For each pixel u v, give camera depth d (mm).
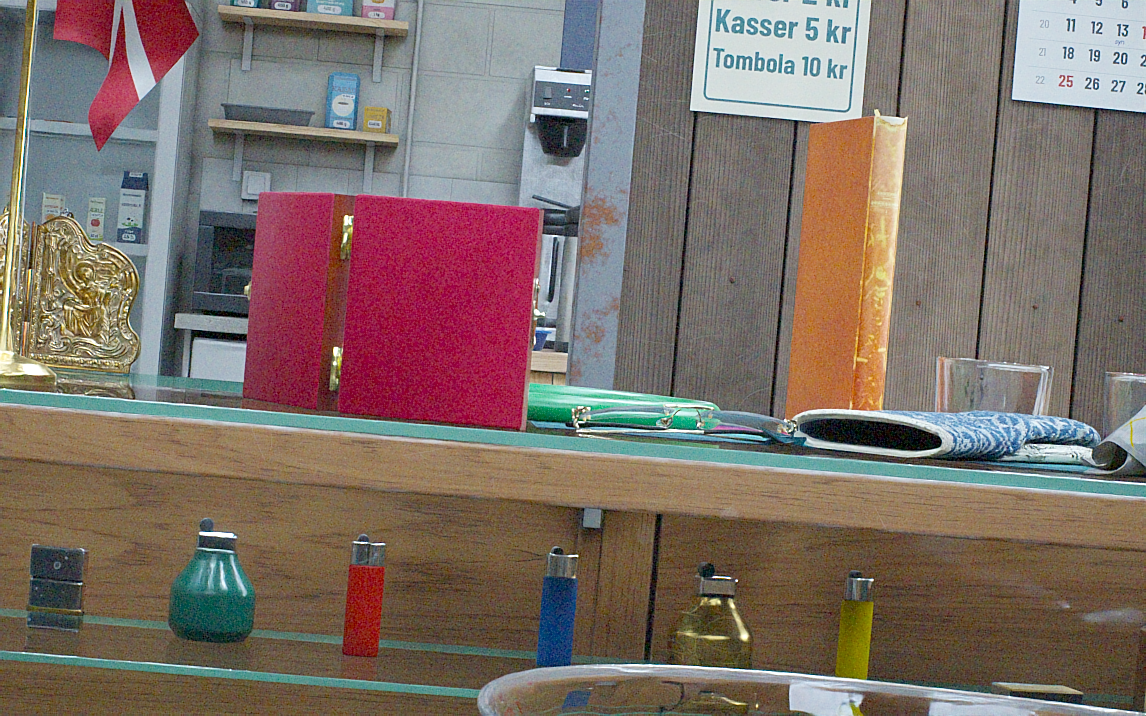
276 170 8490
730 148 3567
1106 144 3598
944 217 3587
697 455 1668
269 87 8489
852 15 3568
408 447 1657
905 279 3586
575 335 3557
